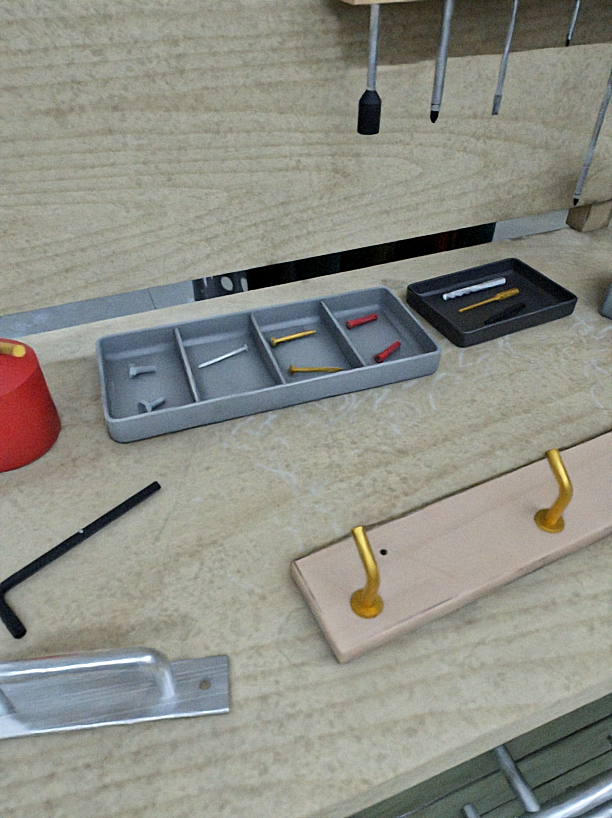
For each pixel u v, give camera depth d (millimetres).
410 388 475
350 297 543
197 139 455
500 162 568
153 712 288
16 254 457
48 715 287
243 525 374
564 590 339
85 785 267
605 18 517
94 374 490
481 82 511
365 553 294
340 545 346
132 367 474
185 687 296
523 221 2810
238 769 272
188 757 275
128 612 330
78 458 419
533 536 350
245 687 299
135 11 392
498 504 368
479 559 338
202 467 412
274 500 389
